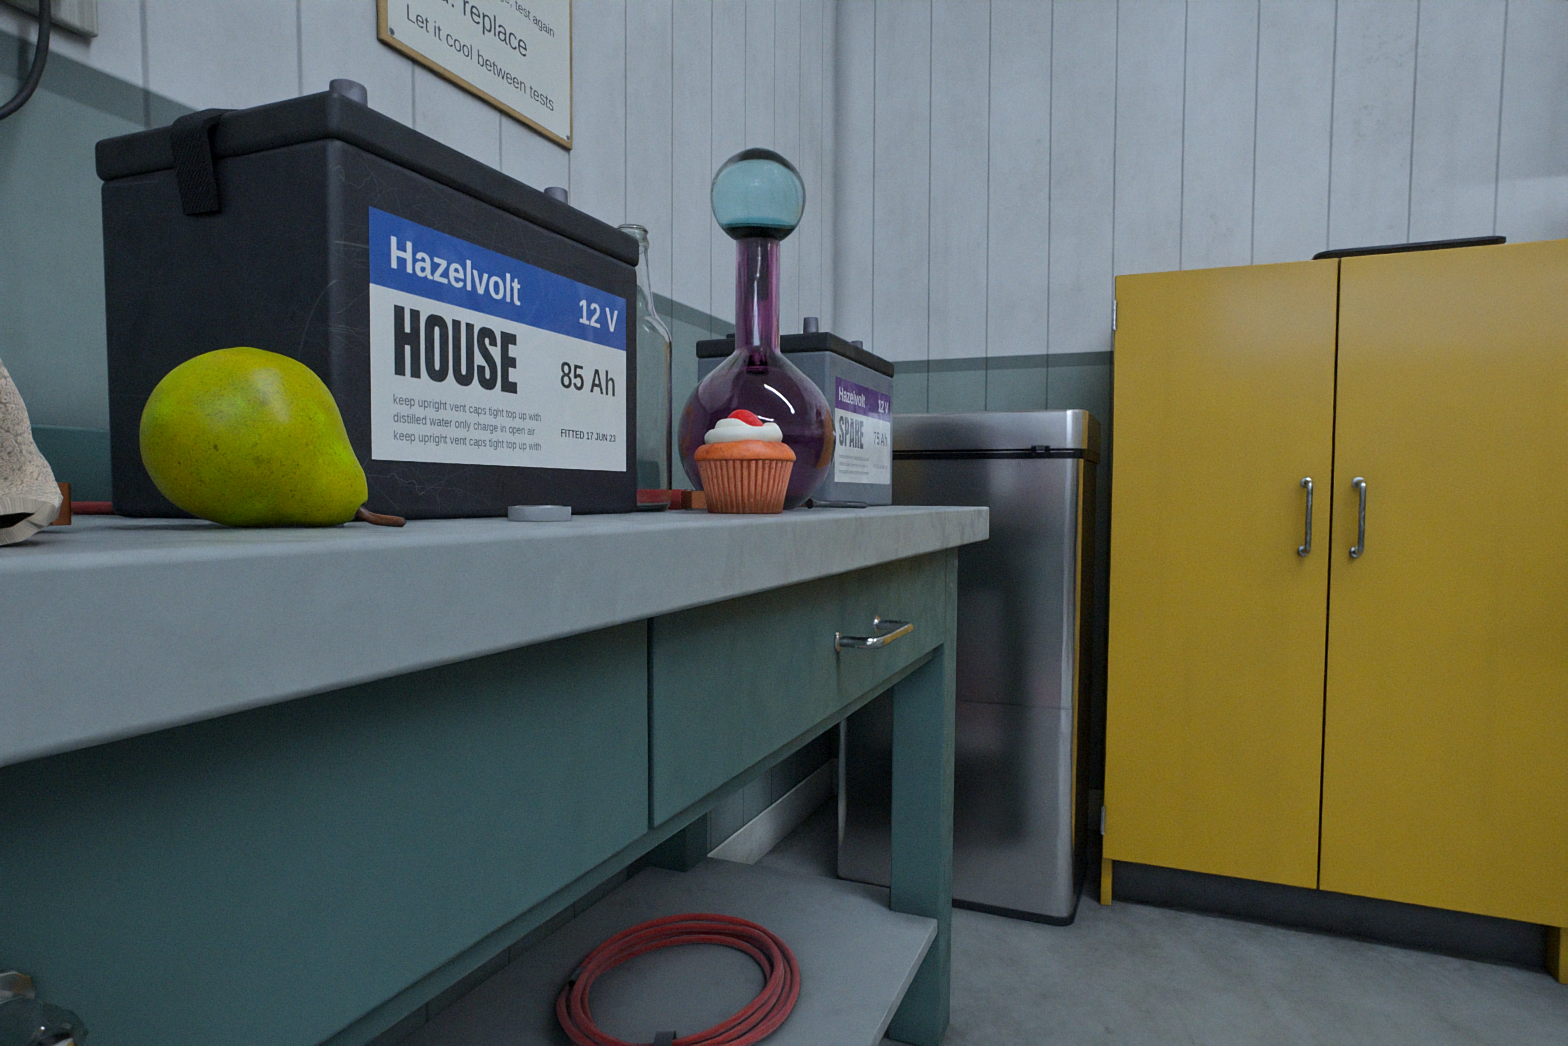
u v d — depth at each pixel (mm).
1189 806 1529
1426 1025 1247
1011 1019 1253
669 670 509
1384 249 1498
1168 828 1543
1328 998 1311
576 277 575
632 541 407
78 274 660
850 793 1670
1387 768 1417
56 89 646
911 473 1599
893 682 989
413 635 288
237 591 233
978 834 1577
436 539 298
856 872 1671
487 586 320
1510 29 1646
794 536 584
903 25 2067
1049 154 1958
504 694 381
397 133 437
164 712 216
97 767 235
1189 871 1594
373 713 317
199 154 426
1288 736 1468
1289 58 1778
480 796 368
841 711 830
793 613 678
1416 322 1378
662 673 502
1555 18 1621
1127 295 1533
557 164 1172
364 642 270
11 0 614
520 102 1091
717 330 1601
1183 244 1865
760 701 626
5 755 187
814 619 719
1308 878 1465
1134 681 1555
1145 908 1595
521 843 393
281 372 331
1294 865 1472
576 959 1063
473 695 364
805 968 1047
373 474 430
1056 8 1939
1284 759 1471
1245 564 1481
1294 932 1509
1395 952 1446
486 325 499
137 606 210
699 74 1516
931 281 2068
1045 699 1522
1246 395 1470
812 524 614
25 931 221
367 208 423
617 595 397
